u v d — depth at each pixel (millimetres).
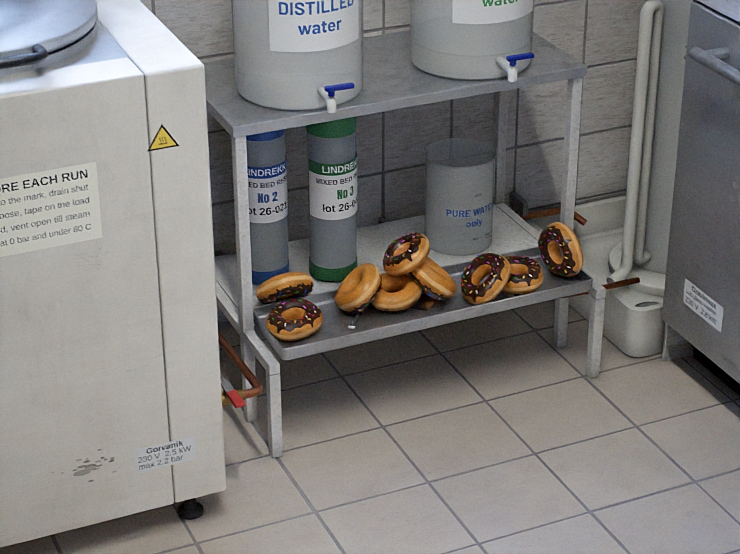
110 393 2529
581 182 3522
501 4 2824
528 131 3407
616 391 3081
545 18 3302
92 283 2433
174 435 2613
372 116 3237
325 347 2832
